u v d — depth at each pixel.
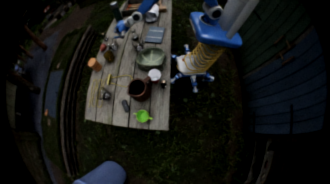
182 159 1.220
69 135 1.045
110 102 0.682
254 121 1.082
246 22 1.141
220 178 1.100
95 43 1.658
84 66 1.541
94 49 1.649
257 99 1.087
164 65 0.753
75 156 1.020
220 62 1.664
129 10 0.863
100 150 1.178
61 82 1.053
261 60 0.990
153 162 1.192
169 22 0.916
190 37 1.780
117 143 1.239
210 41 0.572
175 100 1.450
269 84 0.862
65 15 2.280
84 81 1.455
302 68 0.296
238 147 1.262
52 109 0.936
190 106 1.436
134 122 0.655
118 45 0.817
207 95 1.489
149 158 1.207
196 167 1.183
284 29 0.431
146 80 0.558
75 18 2.060
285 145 0.607
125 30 0.559
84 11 2.146
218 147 1.273
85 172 0.988
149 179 1.054
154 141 1.283
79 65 1.414
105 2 2.190
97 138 1.210
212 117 1.400
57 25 2.093
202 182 1.093
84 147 1.152
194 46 1.721
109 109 0.668
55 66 1.135
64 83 1.092
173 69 1.578
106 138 1.245
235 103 1.471
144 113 0.672
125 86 0.713
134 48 0.810
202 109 1.429
